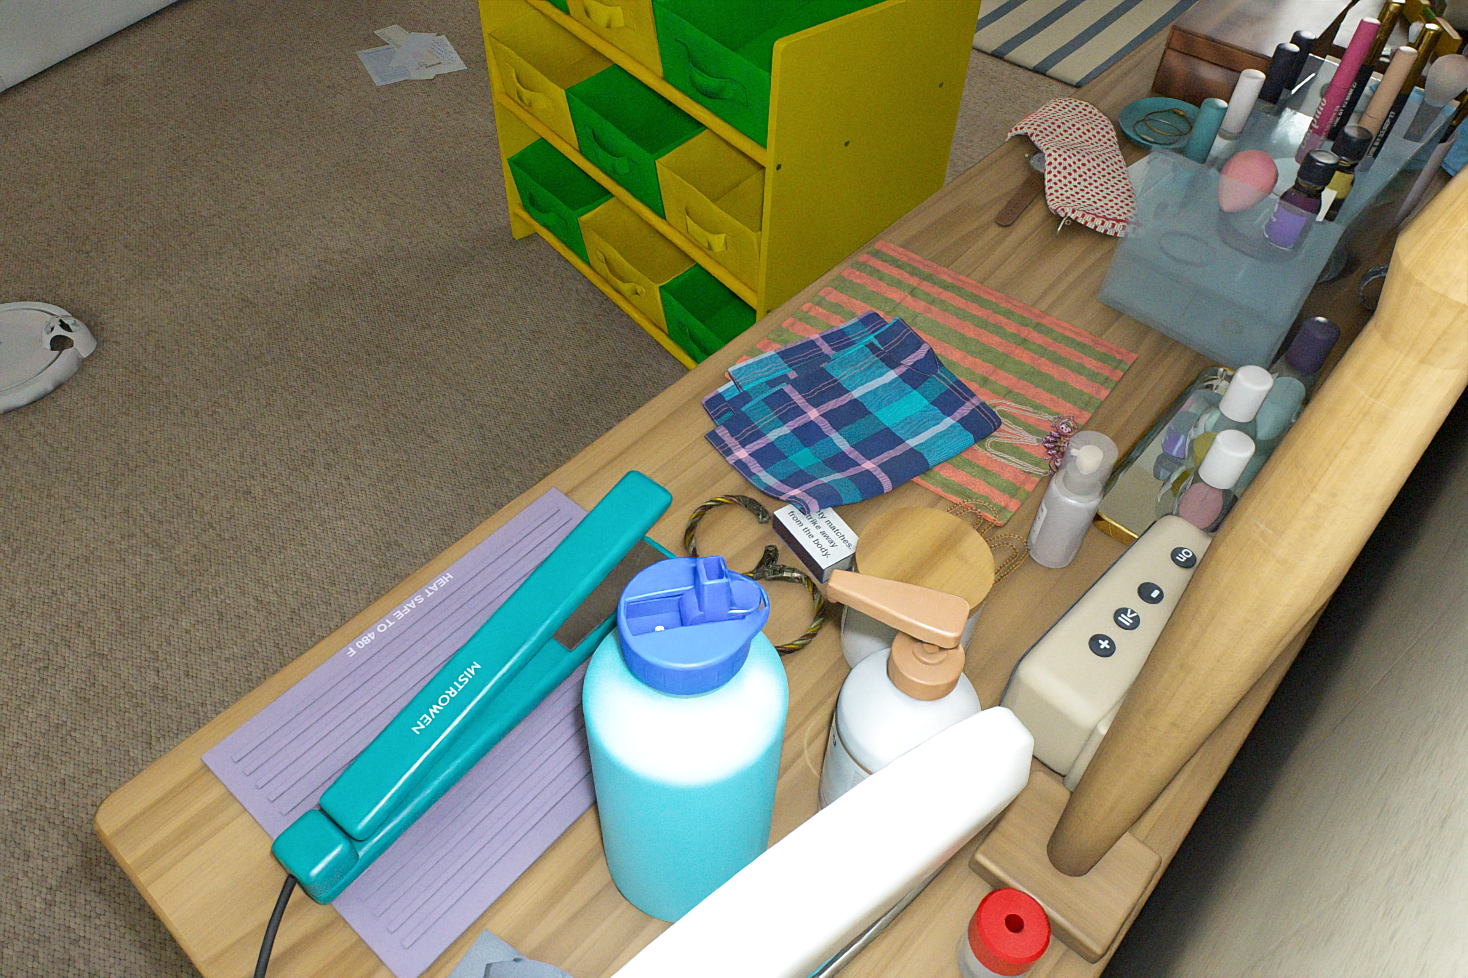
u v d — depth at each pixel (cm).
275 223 232.1
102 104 263.7
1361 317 90.4
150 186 240.4
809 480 74.0
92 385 197.0
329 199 238.6
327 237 229.1
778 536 72.8
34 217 231.5
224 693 155.0
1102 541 73.2
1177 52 111.4
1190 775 61.7
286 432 190.3
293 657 159.4
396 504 179.8
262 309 212.7
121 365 200.8
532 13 197.7
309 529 175.8
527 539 71.7
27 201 235.4
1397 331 28.0
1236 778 83.7
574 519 72.9
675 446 78.1
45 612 163.5
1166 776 45.6
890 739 48.7
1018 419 80.4
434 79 275.6
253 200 237.6
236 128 257.5
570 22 170.1
